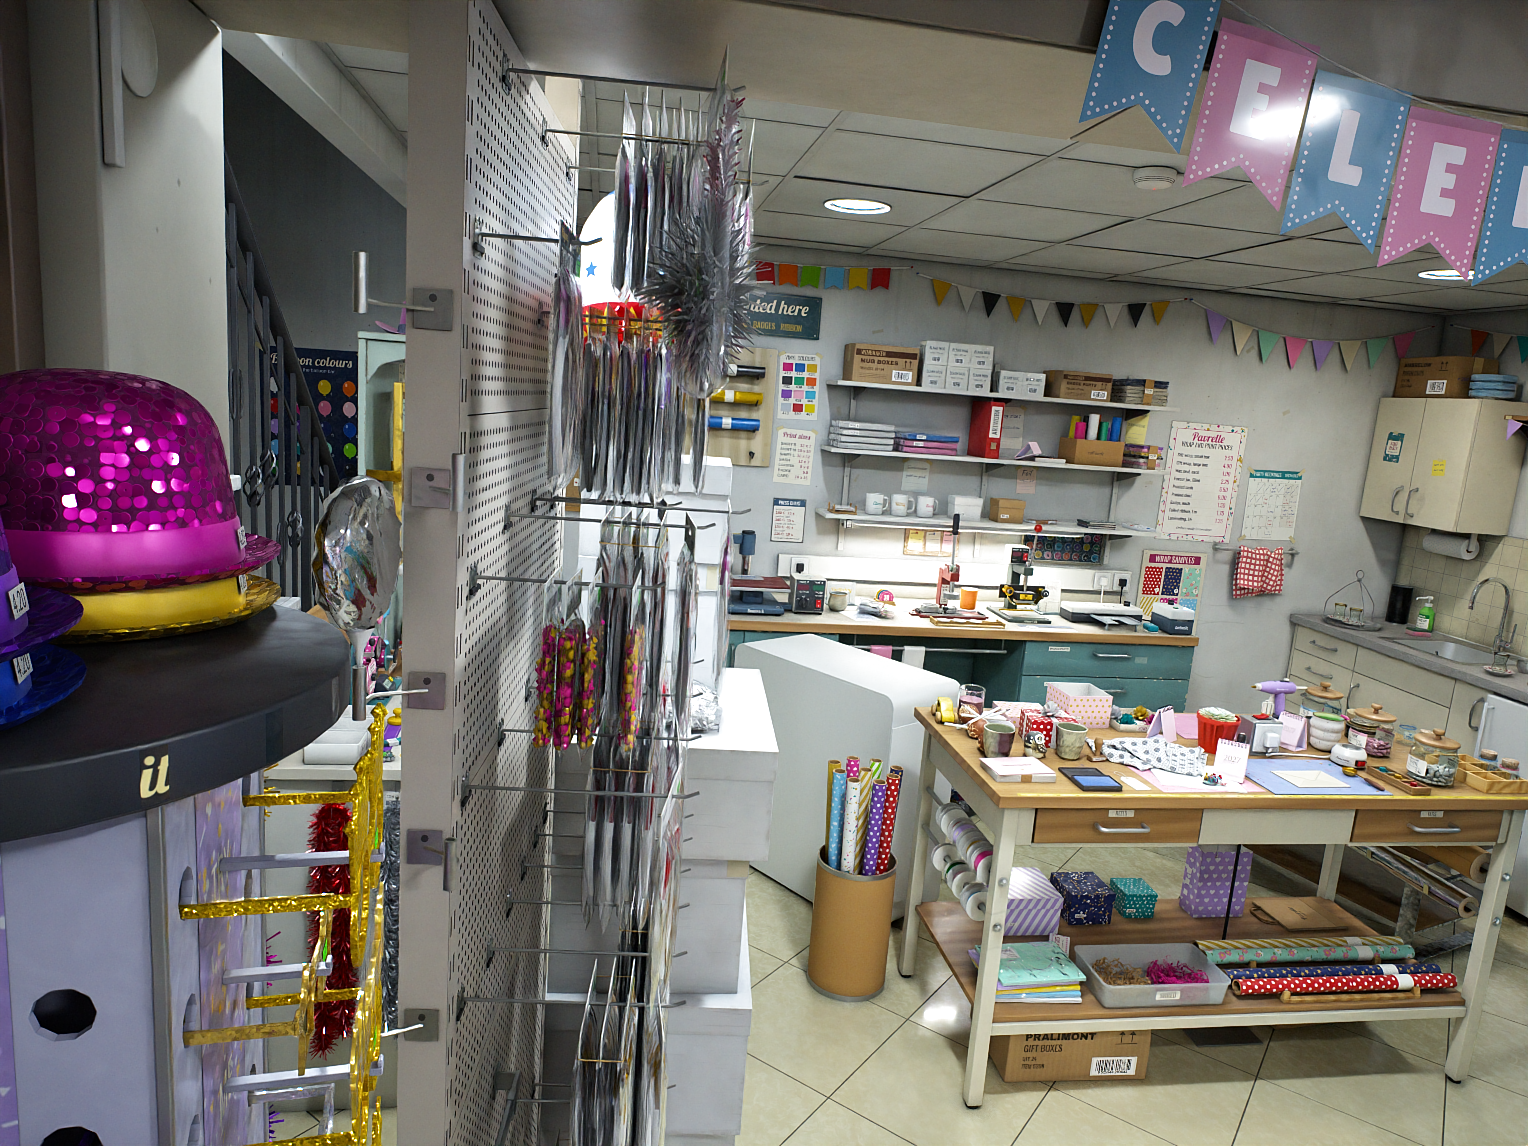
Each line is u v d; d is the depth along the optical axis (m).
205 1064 0.517
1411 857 3.460
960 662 4.936
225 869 0.537
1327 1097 2.786
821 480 4.712
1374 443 5.138
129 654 0.510
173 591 0.547
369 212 4.176
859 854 3.083
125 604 0.530
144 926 0.435
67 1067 0.437
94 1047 0.439
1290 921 3.222
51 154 0.865
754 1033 2.871
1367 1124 2.688
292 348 2.482
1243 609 5.216
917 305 4.632
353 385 4.291
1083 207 3.187
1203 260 3.987
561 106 1.517
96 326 0.896
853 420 4.671
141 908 0.433
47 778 0.373
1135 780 2.603
